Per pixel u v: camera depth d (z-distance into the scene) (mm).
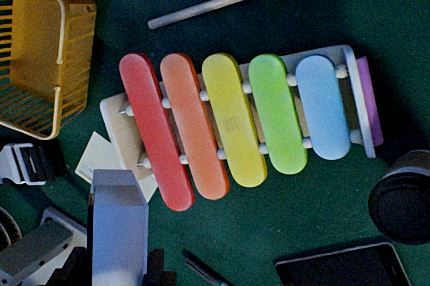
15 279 638
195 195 638
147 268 258
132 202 258
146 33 588
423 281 560
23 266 647
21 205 768
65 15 528
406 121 509
